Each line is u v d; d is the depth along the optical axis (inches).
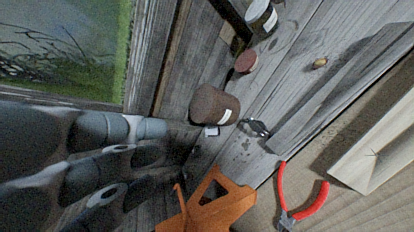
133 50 11.56
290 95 10.81
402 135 5.62
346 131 7.58
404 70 6.23
